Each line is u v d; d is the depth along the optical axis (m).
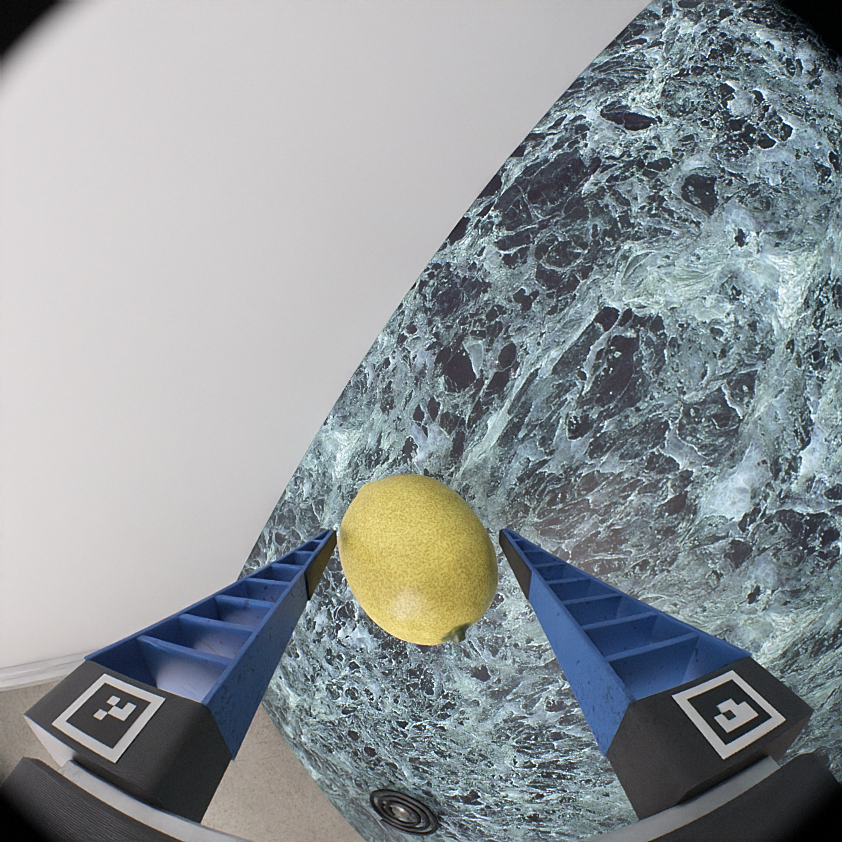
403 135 0.202
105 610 0.383
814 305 0.133
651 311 0.210
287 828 0.628
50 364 0.154
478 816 0.283
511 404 0.279
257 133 0.149
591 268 0.234
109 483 0.256
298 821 0.669
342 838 0.676
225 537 0.468
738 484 0.175
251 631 0.072
